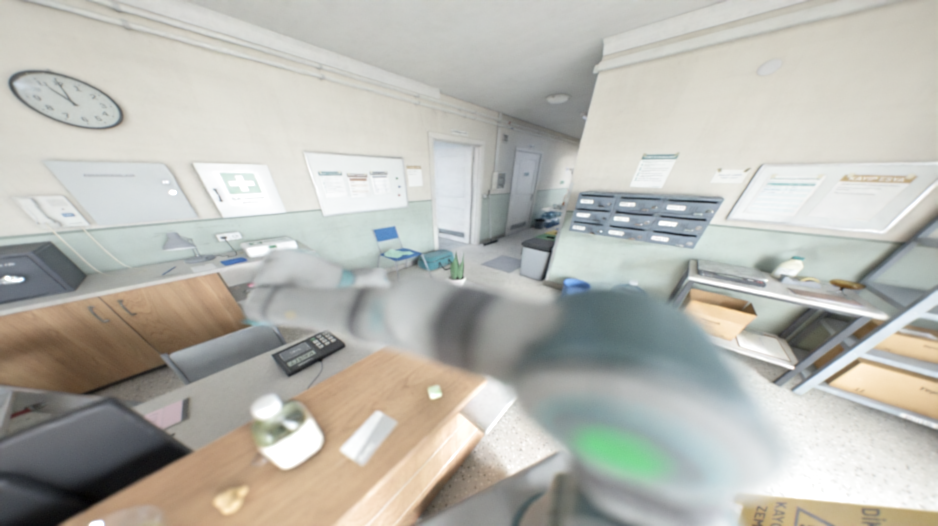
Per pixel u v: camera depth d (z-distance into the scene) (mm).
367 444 414
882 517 638
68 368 1255
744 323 1523
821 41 1165
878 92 1127
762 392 1429
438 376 555
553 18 1396
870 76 1124
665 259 1940
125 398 1357
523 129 4083
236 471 375
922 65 1044
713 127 1496
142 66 1305
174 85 1402
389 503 606
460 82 2374
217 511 331
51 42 1115
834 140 1250
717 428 76
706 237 1726
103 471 393
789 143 1341
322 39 1635
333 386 527
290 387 752
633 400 85
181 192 1528
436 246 3593
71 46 1151
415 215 3087
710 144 1532
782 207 1442
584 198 1909
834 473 1040
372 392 513
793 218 1433
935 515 583
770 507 838
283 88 1741
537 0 1254
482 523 373
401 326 157
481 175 3723
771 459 75
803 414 1298
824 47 1167
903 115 1112
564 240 2430
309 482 363
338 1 1273
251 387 750
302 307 247
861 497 962
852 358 1225
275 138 1814
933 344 1116
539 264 2809
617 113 1764
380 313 164
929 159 1115
